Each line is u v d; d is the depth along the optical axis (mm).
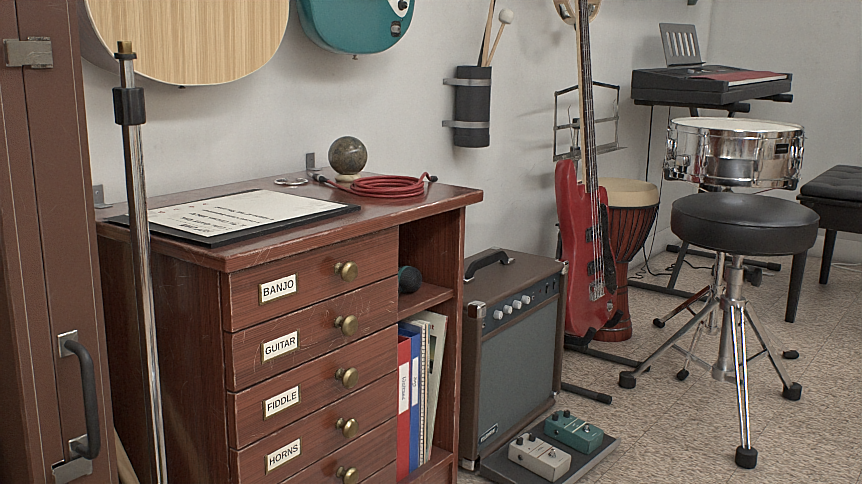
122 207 1302
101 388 877
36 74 762
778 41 3472
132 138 904
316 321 1206
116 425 1313
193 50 1283
